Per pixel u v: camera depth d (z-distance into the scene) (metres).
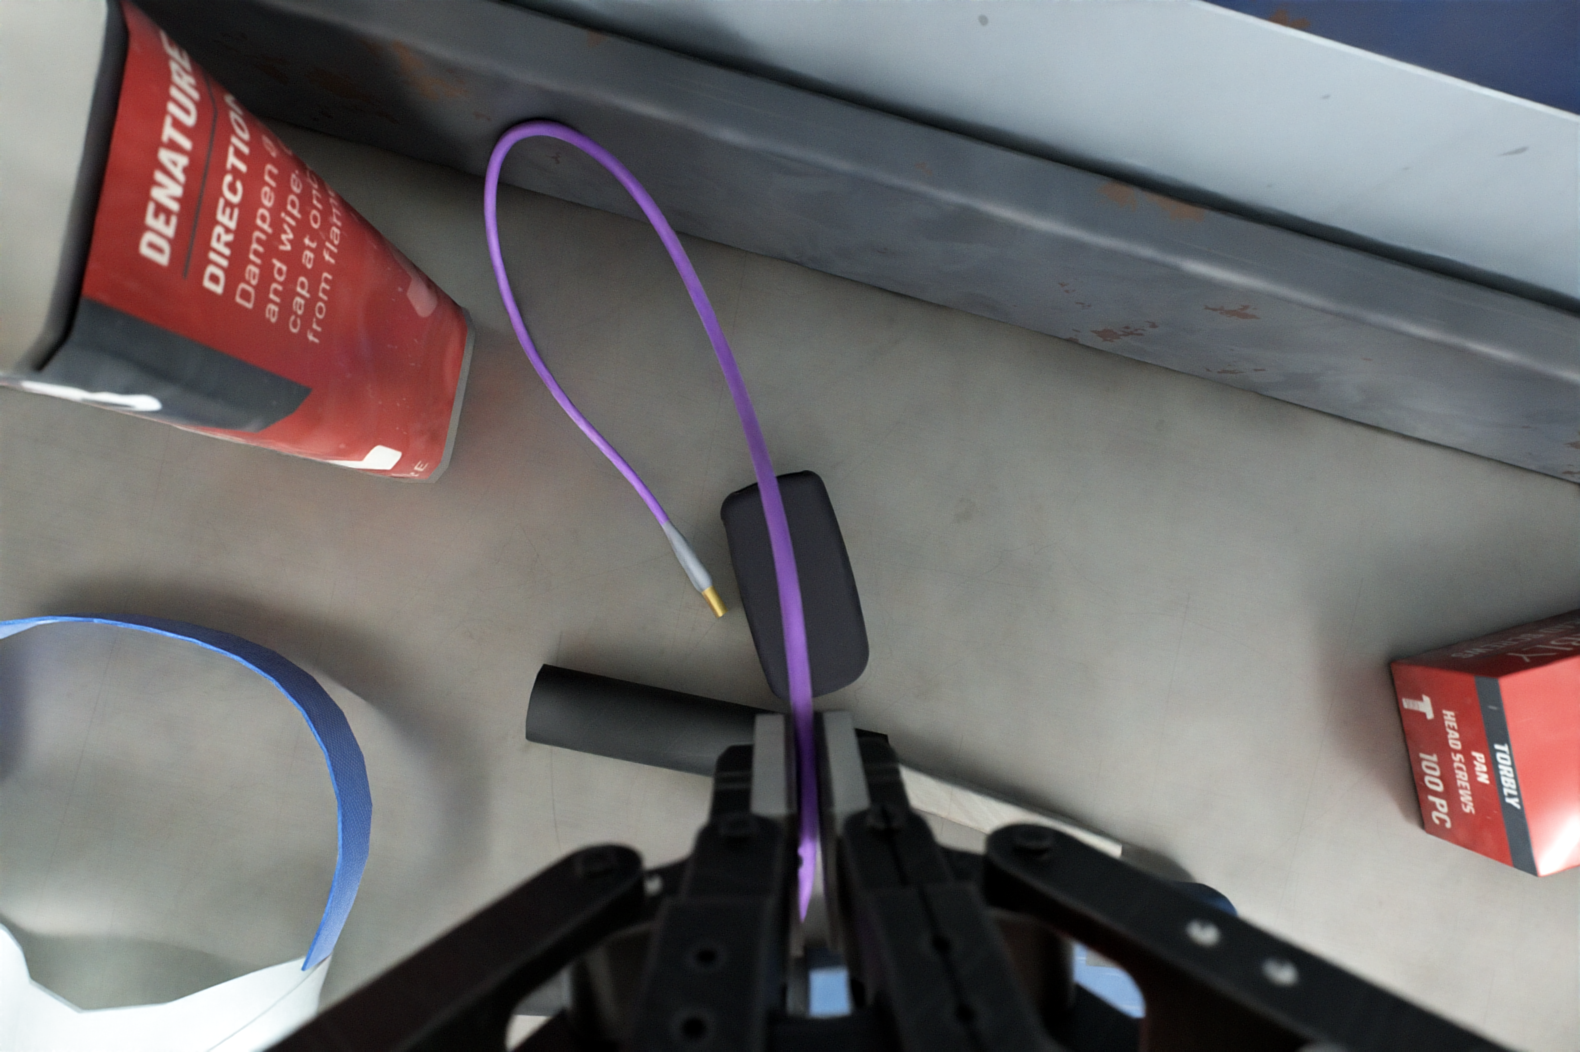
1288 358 0.273
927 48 0.215
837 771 0.132
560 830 0.304
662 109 0.223
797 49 0.229
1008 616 0.310
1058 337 0.307
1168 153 0.232
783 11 0.215
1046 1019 0.107
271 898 0.300
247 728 0.298
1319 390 0.293
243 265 0.168
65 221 0.125
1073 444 0.311
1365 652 0.317
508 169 0.284
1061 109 0.225
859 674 0.291
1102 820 0.313
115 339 0.140
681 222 0.291
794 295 0.305
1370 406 0.295
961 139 0.227
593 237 0.301
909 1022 0.075
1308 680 0.316
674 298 0.303
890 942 0.085
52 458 0.294
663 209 0.283
